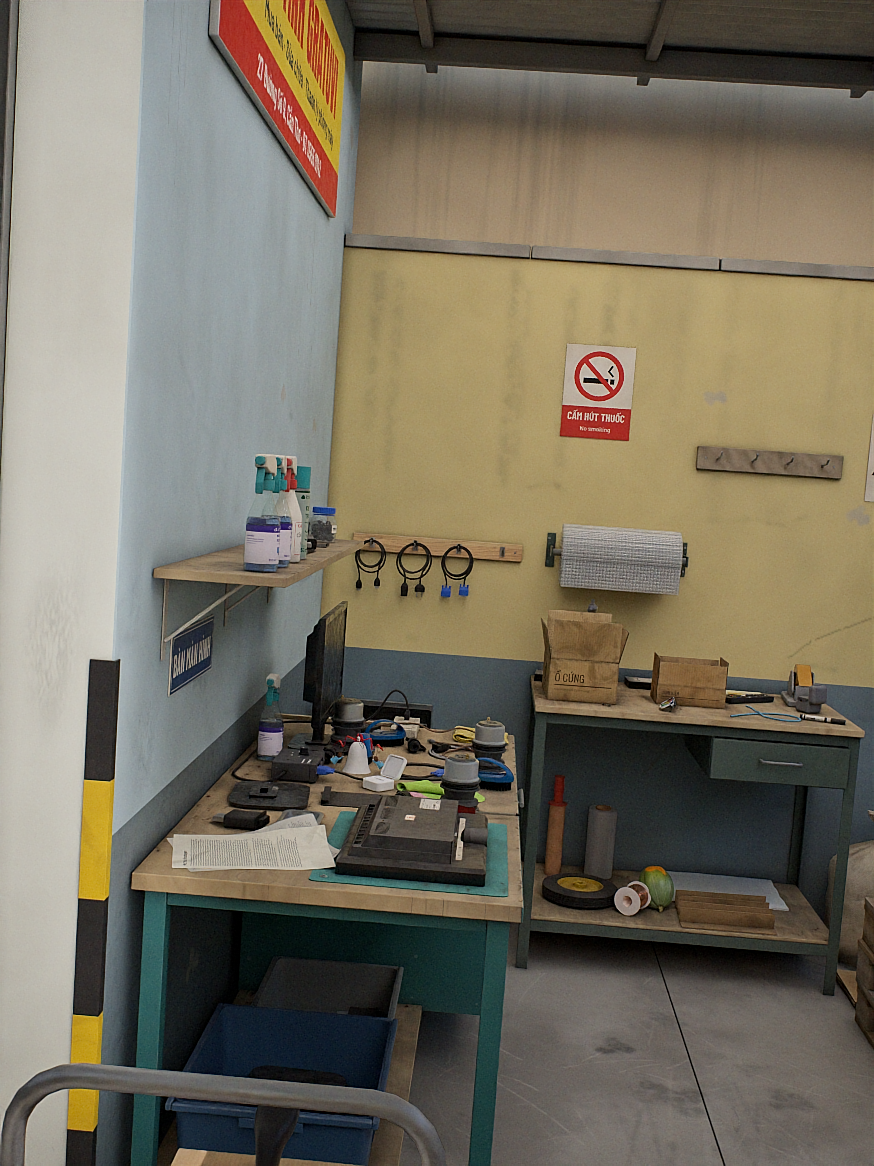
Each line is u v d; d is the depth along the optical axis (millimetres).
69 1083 1316
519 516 4532
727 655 4540
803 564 4499
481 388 4499
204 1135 2411
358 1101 1304
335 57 3824
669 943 4395
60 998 2148
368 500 4553
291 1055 2829
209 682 2828
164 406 2281
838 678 4529
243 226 2822
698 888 4427
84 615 2088
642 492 4504
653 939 4048
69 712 2104
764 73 4288
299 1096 1306
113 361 2049
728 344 4445
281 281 3331
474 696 4597
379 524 4559
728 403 4463
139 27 2001
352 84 4383
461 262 4464
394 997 3040
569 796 4613
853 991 4017
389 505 4551
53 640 2094
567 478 4512
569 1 3952
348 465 4546
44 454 2068
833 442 4457
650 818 4606
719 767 3977
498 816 2833
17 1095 1325
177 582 2472
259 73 2770
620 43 4313
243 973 3340
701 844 4605
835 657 4523
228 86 2582
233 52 2515
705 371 4457
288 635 3896
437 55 4334
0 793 2122
